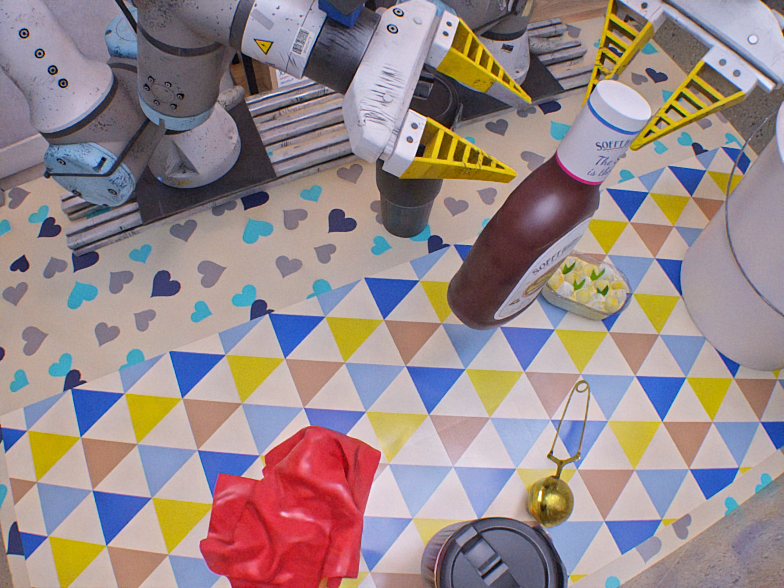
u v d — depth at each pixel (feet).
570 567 1.696
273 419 1.892
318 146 2.325
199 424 1.872
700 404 1.960
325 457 1.698
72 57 1.345
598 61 1.103
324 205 2.306
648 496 1.804
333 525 1.655
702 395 1.976
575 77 2.593
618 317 2.115
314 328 2.051
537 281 1.400
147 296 2.088
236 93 2.205
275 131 2.356
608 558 1.709
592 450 1.875
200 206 2.240
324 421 1.896
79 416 1.861
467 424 1.907
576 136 1.110
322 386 1.952
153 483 1.772
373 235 2.247
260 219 2.264
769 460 1.865
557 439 1.891
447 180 2.388
